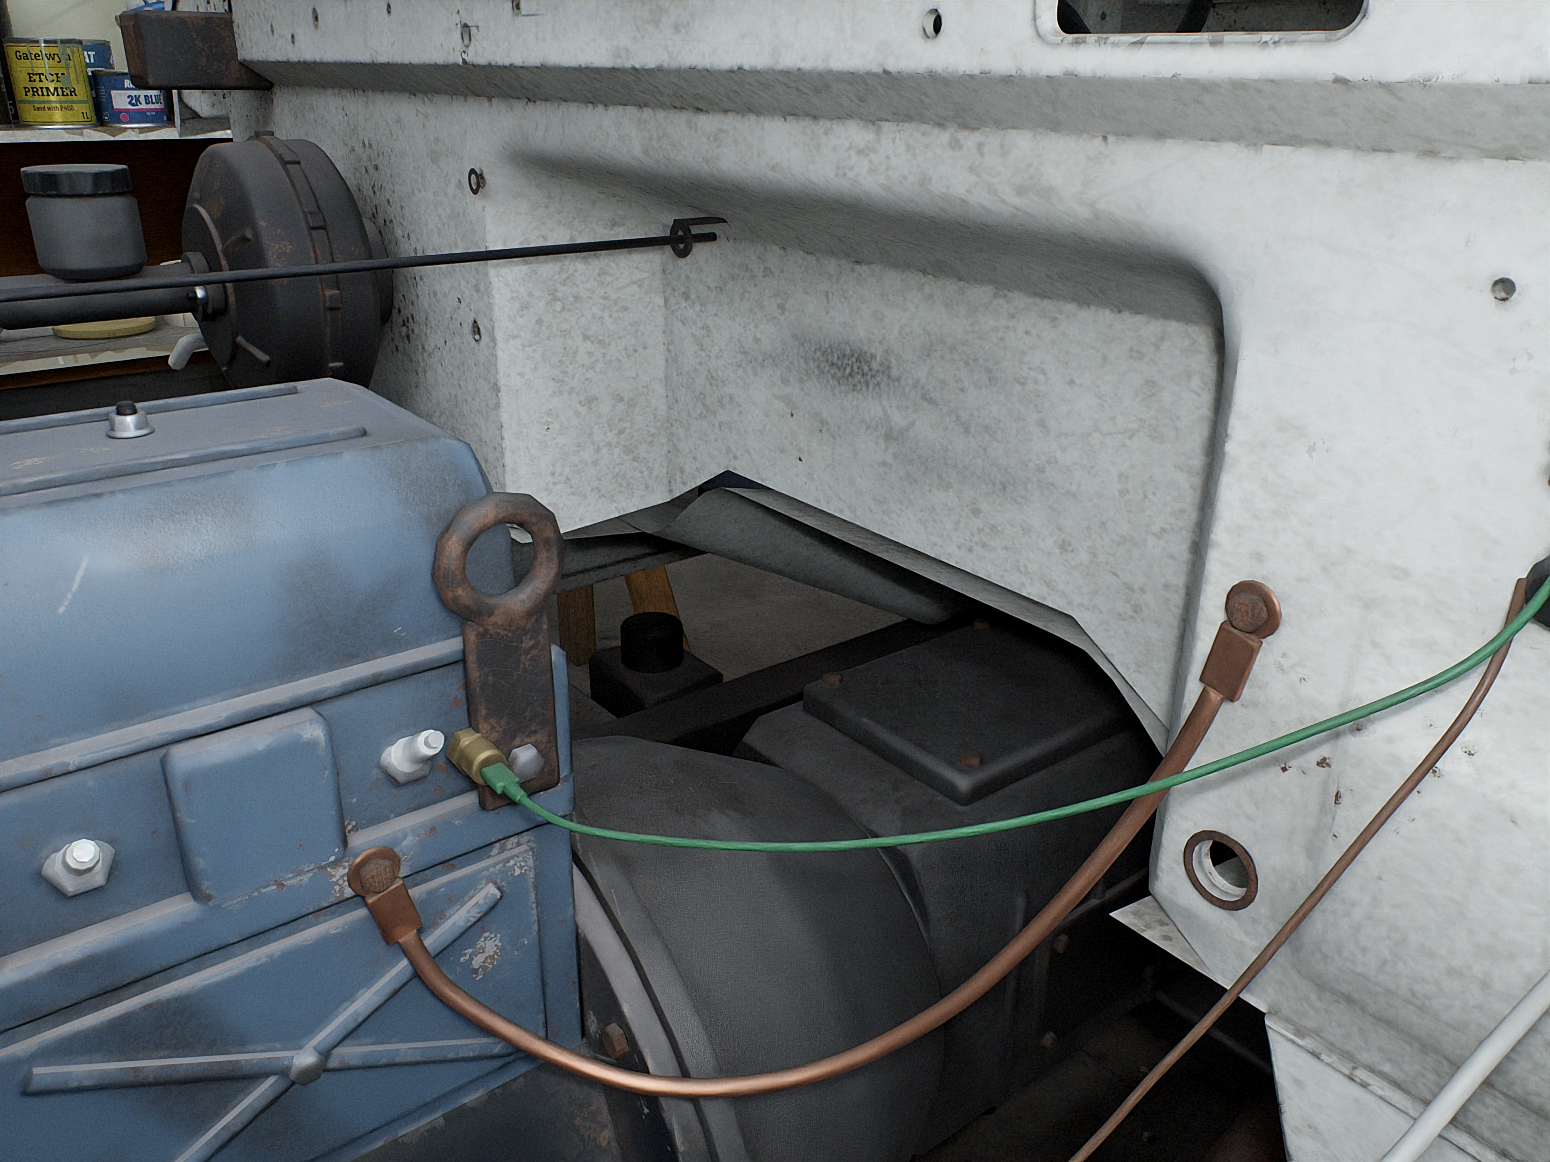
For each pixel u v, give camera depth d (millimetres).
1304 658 430
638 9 604
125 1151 470
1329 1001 454
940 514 720
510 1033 522
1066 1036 900
